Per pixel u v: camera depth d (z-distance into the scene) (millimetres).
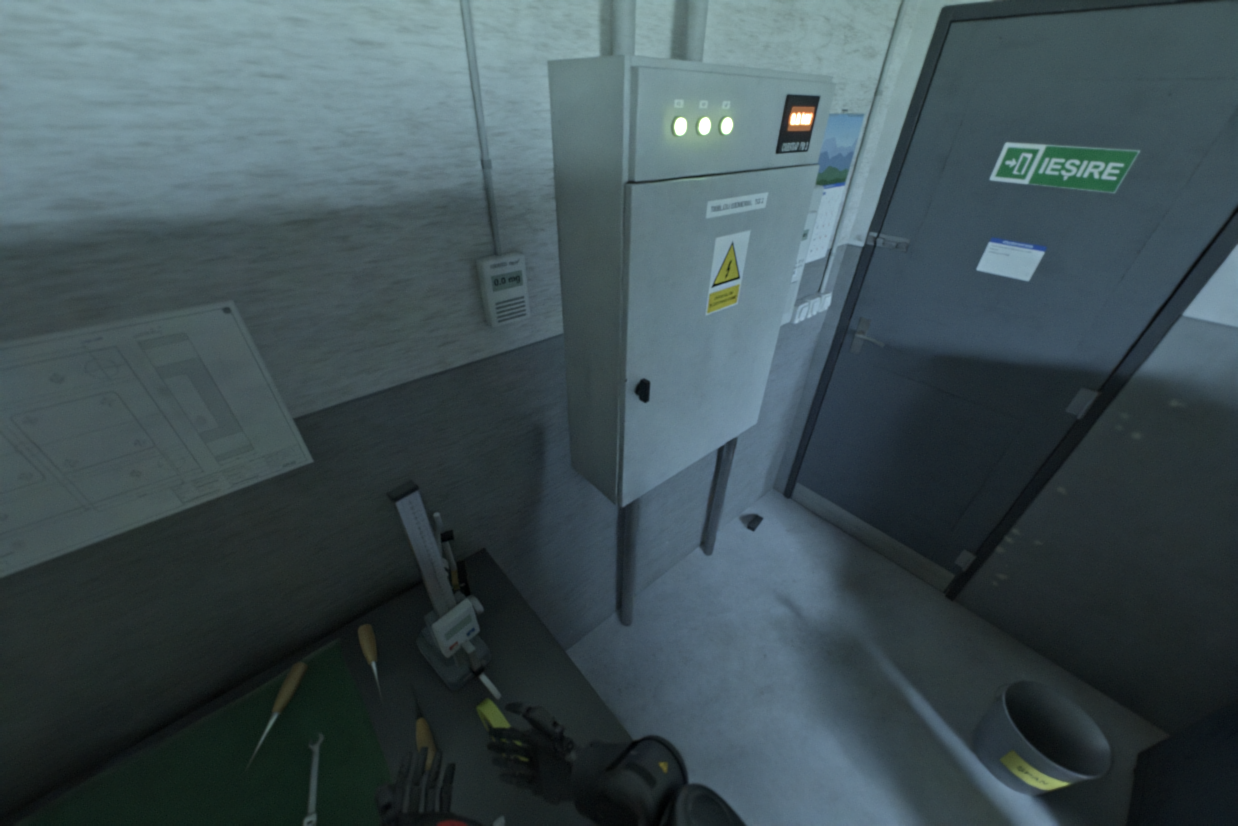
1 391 527
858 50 1292
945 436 1795
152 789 713
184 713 860
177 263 577
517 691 843
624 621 1883
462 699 830
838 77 1288
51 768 750
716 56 979
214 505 732
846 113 1394
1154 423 1343
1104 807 1437
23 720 693
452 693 838
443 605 738
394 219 715
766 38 1048
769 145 899
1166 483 1372
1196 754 1301
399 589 1075
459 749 766
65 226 505
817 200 1308
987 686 1732
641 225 772
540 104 782
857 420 2051
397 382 840
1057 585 1694
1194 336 1224
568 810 703
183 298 595
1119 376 1359
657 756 530
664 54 895
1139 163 1186
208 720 792
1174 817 1234
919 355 1757
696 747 1548
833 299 1926
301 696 827
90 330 551
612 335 906
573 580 1590
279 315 673
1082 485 1526
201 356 632
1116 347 1345
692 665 1774
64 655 689
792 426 2332
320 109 600
